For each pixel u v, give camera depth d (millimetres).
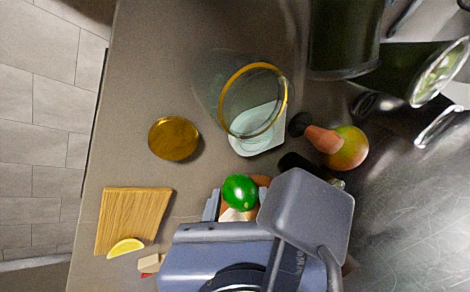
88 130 994
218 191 209
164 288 93
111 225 288
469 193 294
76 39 761
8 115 814
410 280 326
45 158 986
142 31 168
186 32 184
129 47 171
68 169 1076
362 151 348
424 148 349
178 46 188
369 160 421
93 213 272
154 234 353
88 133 1003
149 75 193
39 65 761
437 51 205
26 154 937
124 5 153
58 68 791
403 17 292
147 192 279
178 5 168
